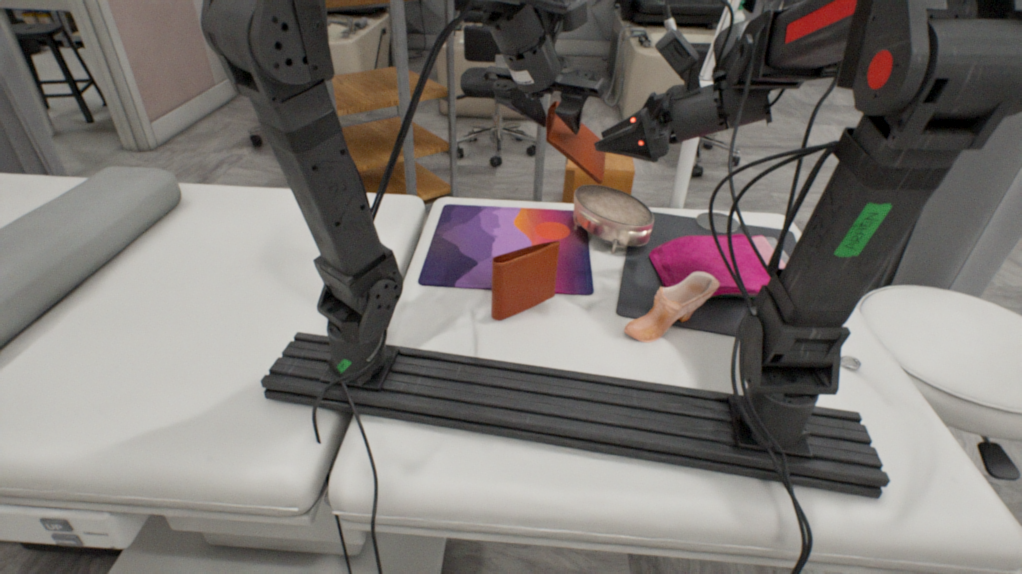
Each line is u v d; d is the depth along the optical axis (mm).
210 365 703
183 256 907
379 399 620
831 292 475
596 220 922
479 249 935
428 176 2507
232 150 2876
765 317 537
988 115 359
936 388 914
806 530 508
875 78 371
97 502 625
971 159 1210
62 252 795
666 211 1067
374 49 3502
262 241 950
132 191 937
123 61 2624
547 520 562
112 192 923
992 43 338
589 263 906
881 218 420
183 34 3064
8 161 1633
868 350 749
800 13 500
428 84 2245
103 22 2508
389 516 576
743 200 2509
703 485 573
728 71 630
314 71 427
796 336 508
